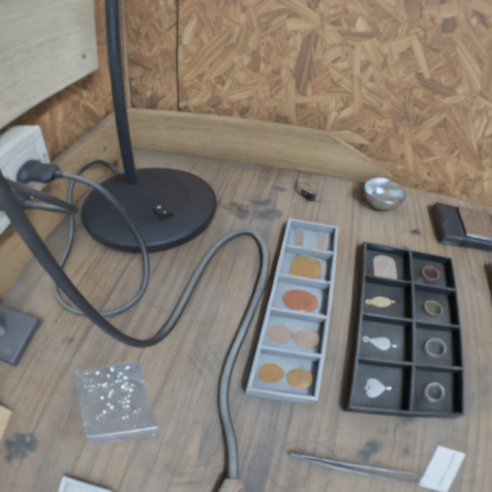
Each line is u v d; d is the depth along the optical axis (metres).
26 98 0.291
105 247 0.396
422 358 0.316
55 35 0.286
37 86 0.299
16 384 0.267
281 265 0.391
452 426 0.264
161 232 0.389
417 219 0.468
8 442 0.223
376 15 0.359
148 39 0.441
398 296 0.370
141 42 0.446
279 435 0.262
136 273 0.373
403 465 0.239
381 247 0.408
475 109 0.428
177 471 0.232
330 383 0.299
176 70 0.481
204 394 0.285
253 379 0.296
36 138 0.303
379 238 0.436
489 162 0.489
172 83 0.499
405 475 0.232
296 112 0.505
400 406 0.279
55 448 0.230
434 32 0.356
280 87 0.477
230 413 0.274
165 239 0.386
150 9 0.400
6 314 0.306
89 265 0.376
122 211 0.323
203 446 0.250
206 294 0.361
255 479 0.231
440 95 0.428
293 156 0.506
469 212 0.455
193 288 0.359
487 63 0.366
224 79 0.481
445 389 0.291
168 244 0.390
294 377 0.299
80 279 0.361
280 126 0.475
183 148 0.530
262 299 0.362
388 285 0.378
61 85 0.336
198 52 0.451
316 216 0.456
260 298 0.356
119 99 0.342
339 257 0.409
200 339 0.324
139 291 0.345
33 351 0.294
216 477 0.231
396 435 0.261
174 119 0.491
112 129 0.479
